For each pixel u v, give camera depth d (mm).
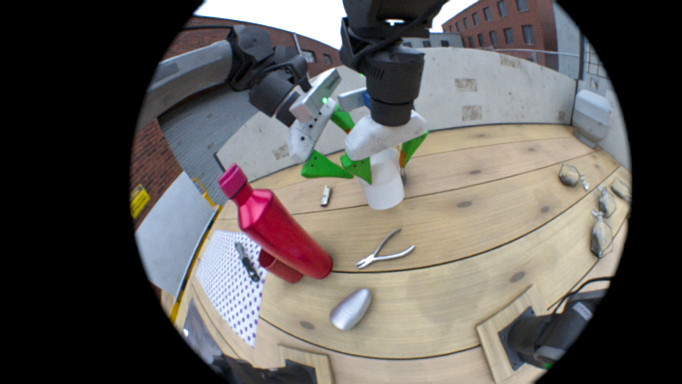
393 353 134
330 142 729
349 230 376
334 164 228
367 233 357
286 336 157
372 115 168
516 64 360
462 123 640
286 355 109
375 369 108
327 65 7466
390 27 69
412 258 281
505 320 106
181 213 396
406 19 74
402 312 199
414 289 230
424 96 574
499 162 409
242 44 60
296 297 246
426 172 470
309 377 72
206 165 1538
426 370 91
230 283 260
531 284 133
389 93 126
